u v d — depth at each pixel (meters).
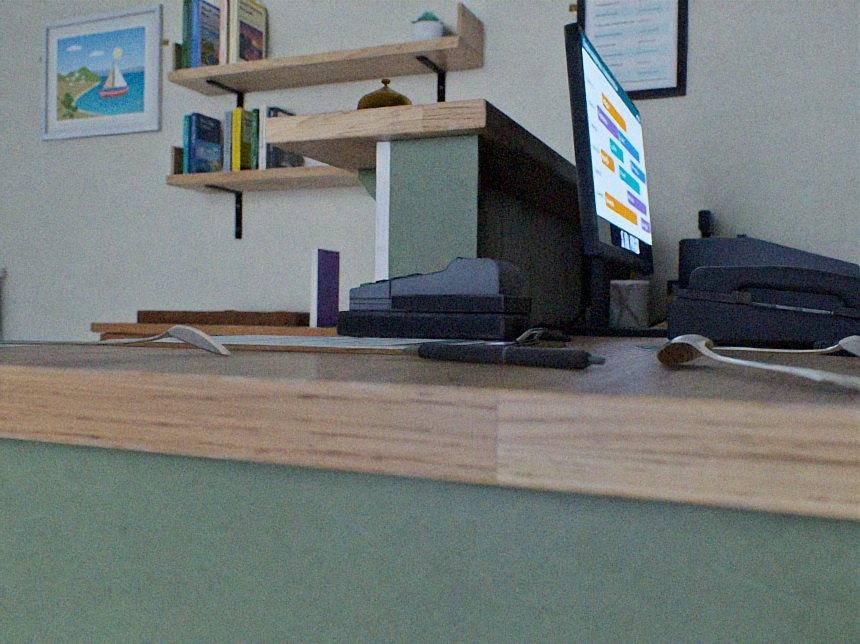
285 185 2.403
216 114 2.591
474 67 2.250
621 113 1.327
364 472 0.346
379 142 1.082
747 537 0.289
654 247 2.082
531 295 1.690
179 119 2.645
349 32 2.412
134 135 2.715
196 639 0.379
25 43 2.900
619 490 0.286
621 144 1.299
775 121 1.975
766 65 1.983
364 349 0.559
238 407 0.346
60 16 2.838
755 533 0.288
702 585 0.295
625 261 1.245
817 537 0.281
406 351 0.508
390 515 0.342
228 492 0.372
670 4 2.057
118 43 2.727
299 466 0.358
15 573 0.422
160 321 2.139
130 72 2.708
